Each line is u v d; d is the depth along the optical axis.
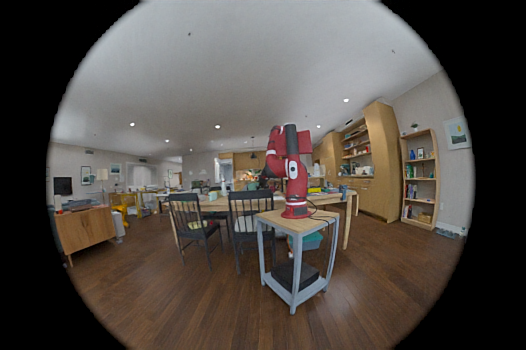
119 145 2.876
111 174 3.091
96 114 0.959
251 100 2.342
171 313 0.495
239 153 6.803
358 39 0.605
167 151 5.200
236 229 1.328
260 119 3.301
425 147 0.987
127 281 0.604
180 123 2.849
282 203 1.389
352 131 3.444
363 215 2.415
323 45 0.900
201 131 3.672
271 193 1.154
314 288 0.719
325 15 0.441
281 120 3.411
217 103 2.302
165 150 4.977
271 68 1.451
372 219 2.058
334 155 3.878
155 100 1.632
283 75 1.608
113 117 1.423
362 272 0.842
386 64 0.763
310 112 2.879
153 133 2.977
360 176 2.584
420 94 0.721
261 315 0.628
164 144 4.169
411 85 0.809
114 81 0.680
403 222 1.426
